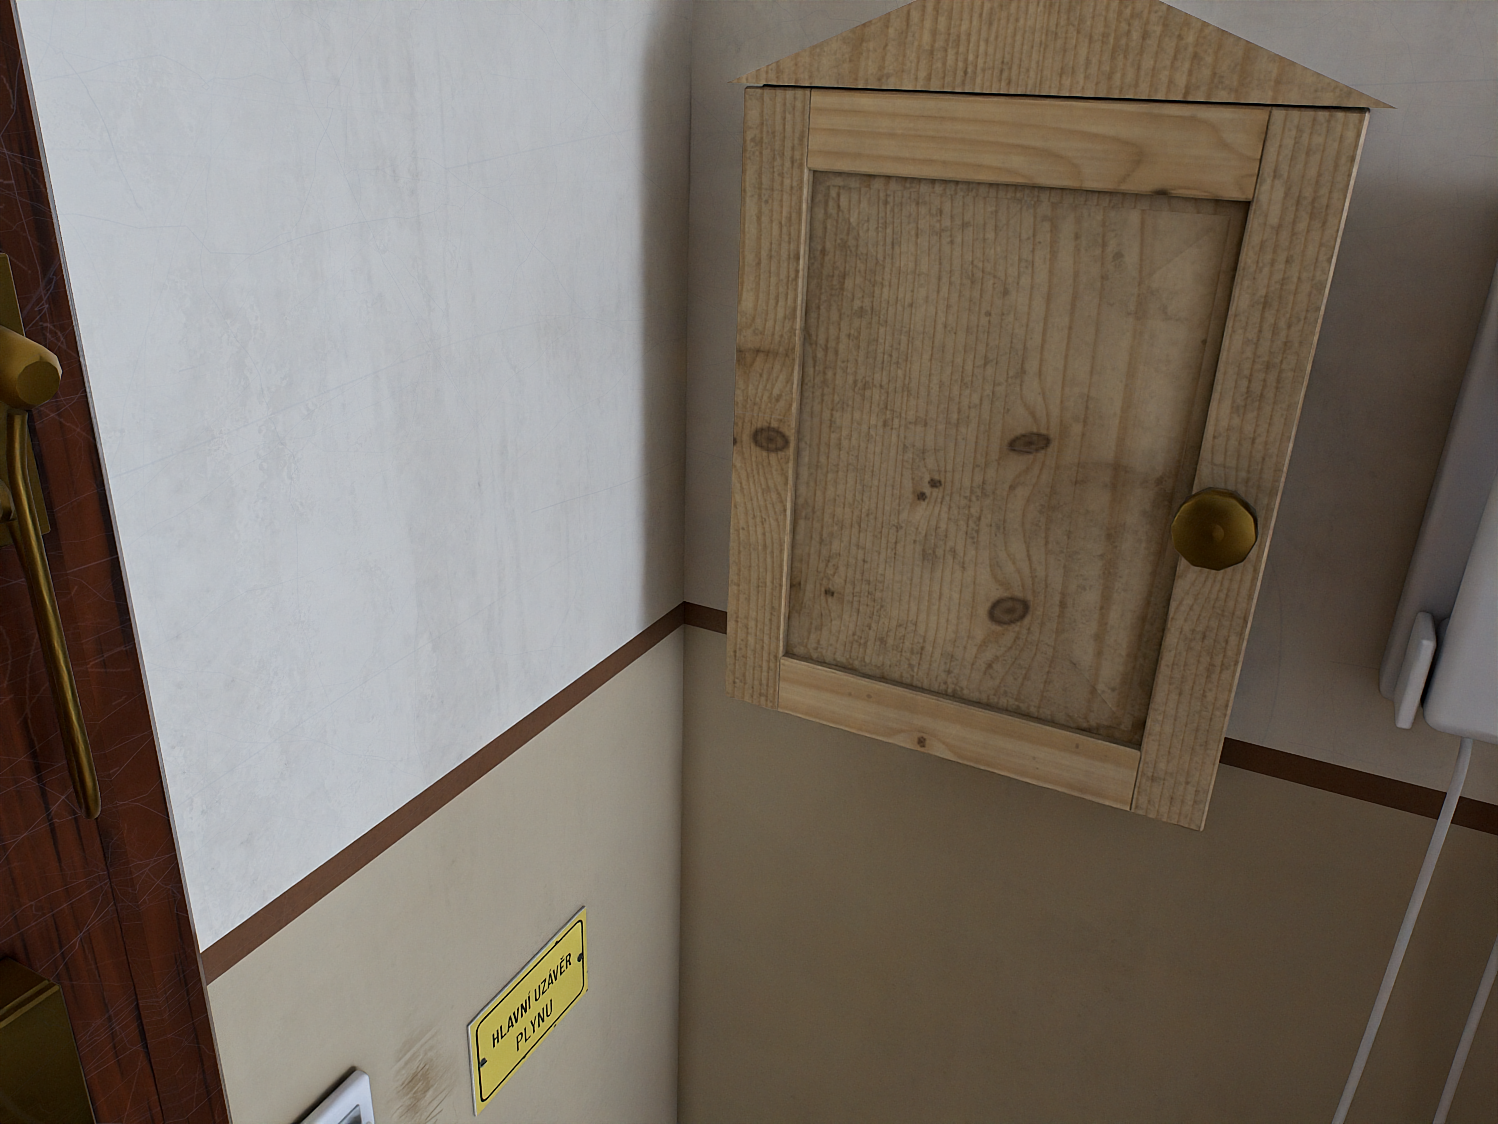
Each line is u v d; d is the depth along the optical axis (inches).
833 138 18.72
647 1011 29.66
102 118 12.02
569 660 22.66
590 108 19.58
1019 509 19.46
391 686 18.04
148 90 12.41
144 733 12.93
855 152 18.63
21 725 11.80
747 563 22.31
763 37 21.37
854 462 20.62
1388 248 17.95
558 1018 25.15
